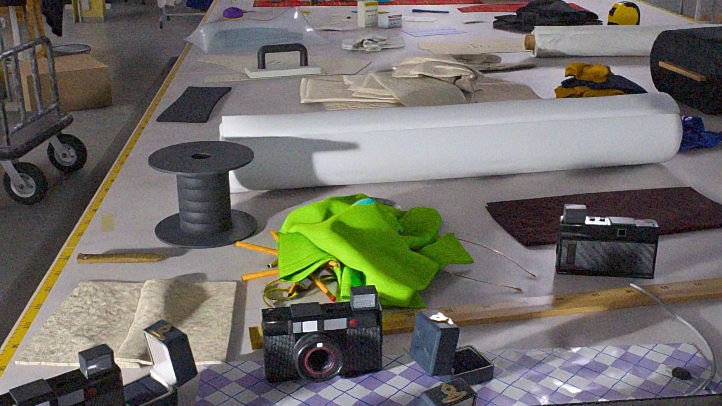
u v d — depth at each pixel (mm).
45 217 3830
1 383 951
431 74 2098
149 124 1930
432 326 907
